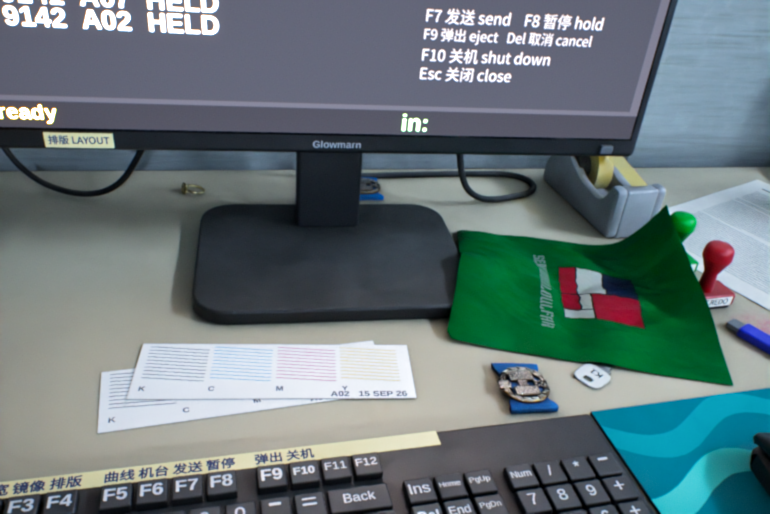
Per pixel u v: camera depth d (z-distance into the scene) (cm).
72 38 49.6
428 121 57.7
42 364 49.5
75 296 56.6
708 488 44.9
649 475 45.4
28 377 48.3
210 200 72.4
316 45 52.7
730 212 80.9
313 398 48.9
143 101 52.8
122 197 71.2
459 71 55.7
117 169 78.6
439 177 82.2
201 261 60.0
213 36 51.1
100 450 43.5
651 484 44.7
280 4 50.7
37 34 49.0
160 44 50.8
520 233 72.3
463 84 56.4
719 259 60.0
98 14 49.0
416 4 52.3
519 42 55.3
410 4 52.2
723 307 63.6
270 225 66.3
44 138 53.1
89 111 52.6
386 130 57.5
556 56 56.4
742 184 88.2
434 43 54.2
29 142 53.2
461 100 57.1
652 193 71.1
